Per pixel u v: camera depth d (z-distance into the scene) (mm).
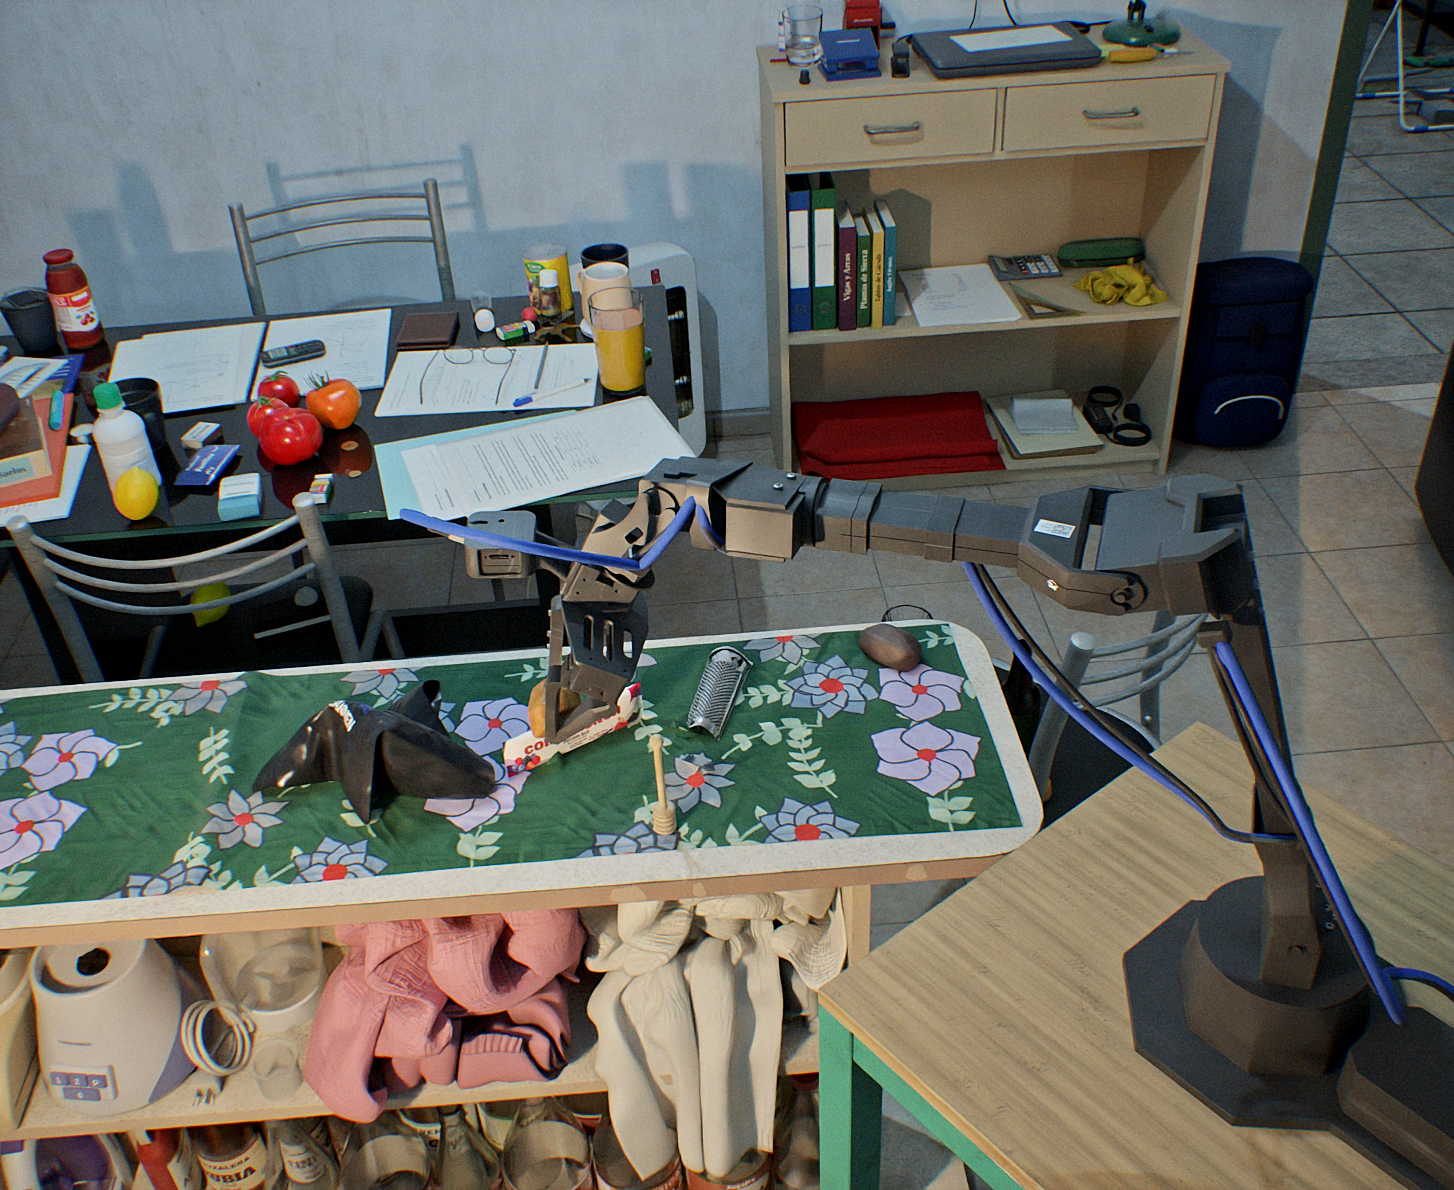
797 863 1276
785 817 1321
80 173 3179
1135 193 3359
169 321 3394
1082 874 1216
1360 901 1176
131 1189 1926
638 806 1342
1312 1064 1030
